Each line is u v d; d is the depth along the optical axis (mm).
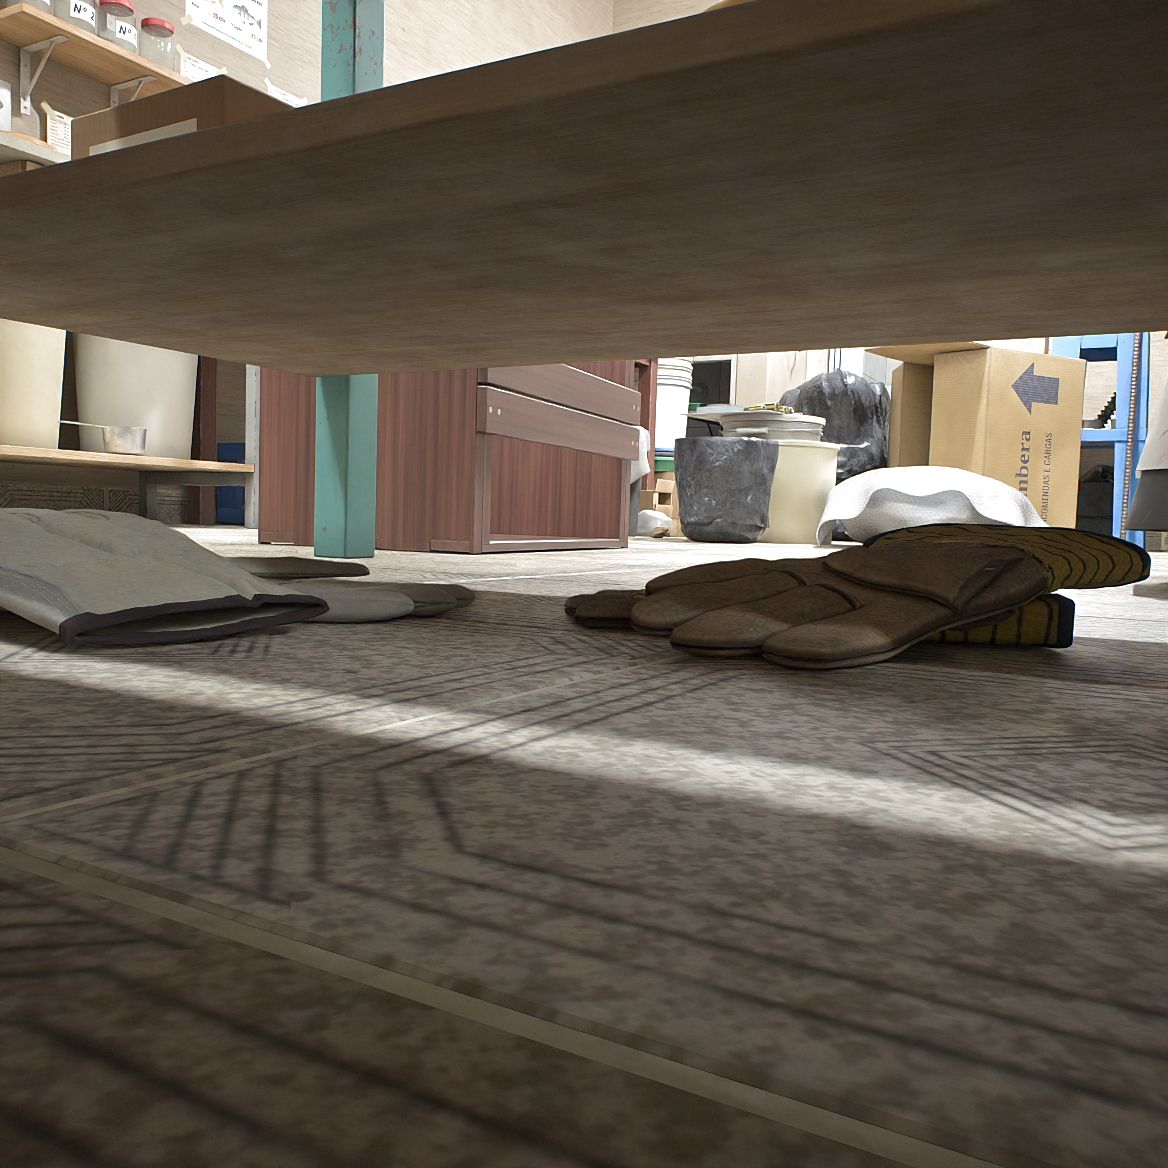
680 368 4048
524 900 145
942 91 346
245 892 145
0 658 350
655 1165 86
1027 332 758
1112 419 3743
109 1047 102
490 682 333
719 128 385
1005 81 337
